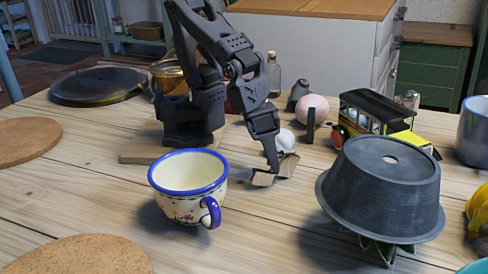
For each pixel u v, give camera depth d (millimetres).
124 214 588
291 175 646
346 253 504
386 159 472
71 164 713
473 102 667
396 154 478
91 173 685
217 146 737
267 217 569
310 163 682
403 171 446
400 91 2478
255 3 1707
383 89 1797
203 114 713
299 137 760
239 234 542
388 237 432
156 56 3660
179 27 639
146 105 915
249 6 1660
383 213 429
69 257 502
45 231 564
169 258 510
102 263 491
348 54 1543
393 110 632
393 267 482
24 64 3660
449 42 2219
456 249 502
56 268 487
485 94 2279
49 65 3607
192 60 647
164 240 538
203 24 599
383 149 485
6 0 3895
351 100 673
